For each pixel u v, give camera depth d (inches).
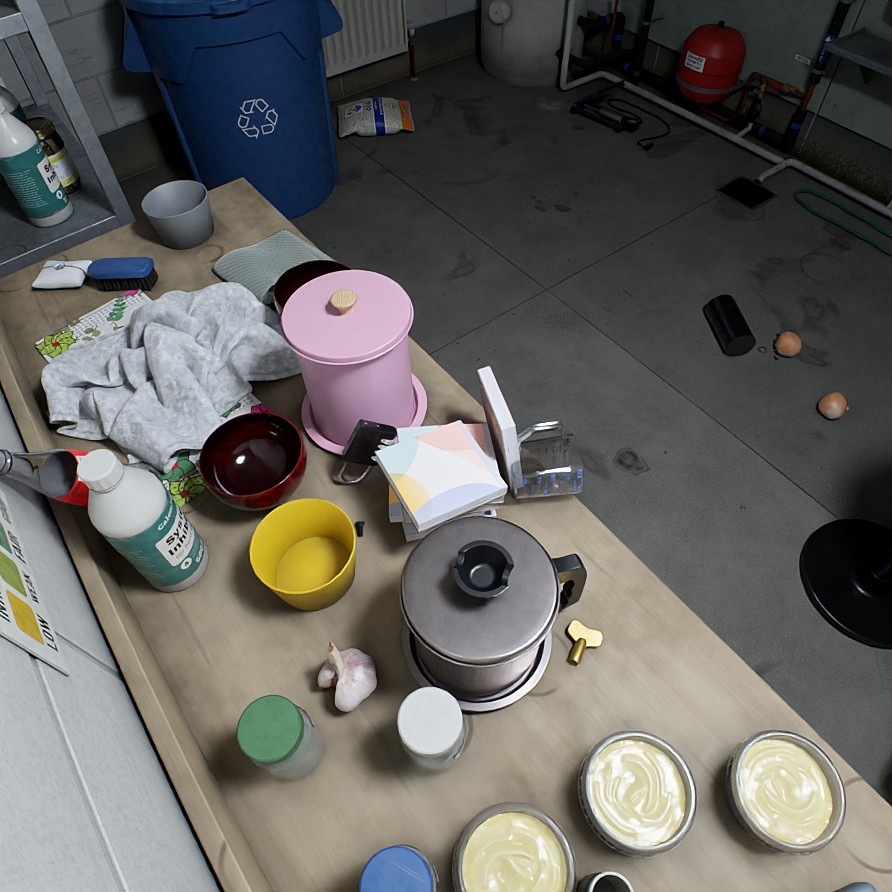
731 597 63.01
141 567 24.77
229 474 29.40
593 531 28.24
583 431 75.68
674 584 64.01
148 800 17.79
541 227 99.49
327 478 30.21
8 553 18.52
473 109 122.82
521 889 19.19
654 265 93.55
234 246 41.03
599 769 21.18
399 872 17.62
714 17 108.83
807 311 87.25
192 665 25.06
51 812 12.36
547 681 24.44
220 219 42.88
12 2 35.97
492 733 23.36
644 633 25.45
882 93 93.66
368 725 23.62
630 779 21.00
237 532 28.60
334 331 26.26
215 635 25.78
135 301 37.92
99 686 19.74
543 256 95.20
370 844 21.29
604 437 75.09
